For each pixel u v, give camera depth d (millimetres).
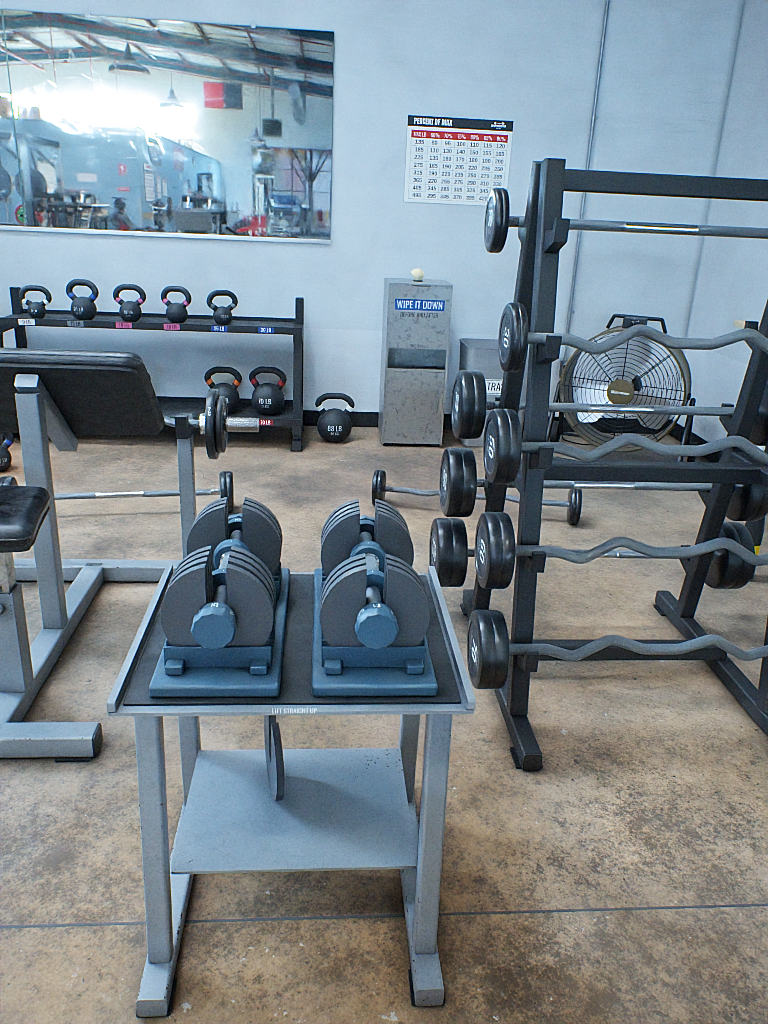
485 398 2287
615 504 3970
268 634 1274
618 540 2025
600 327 5049
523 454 2053
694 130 4680
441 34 4407
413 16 4366
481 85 4511
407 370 4595
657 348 5125
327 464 4374
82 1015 1375
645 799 1953
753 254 4325
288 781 1652
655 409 2419
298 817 1556
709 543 2051
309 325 4909
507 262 4865
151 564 2927
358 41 4389
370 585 1353
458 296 4915
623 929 1592
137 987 1428
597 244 4868
